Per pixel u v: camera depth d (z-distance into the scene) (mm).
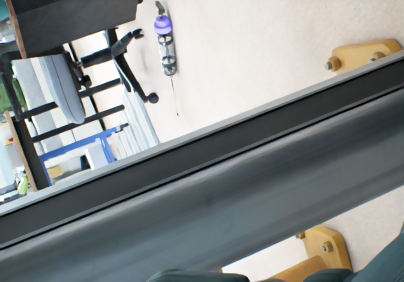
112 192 484
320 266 1816
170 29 2568
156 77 3184
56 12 2494
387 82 543
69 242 444
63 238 446
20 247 444
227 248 479
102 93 5221
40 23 2522
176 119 3103
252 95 2018
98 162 4469
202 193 466
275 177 478
